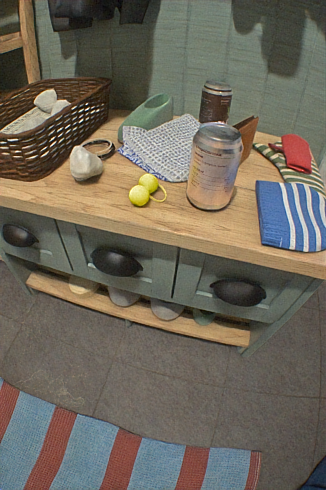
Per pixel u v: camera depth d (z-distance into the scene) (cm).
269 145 51.0
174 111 62.2
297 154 45.1
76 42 52.9
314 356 64.3
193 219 35.9
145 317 66.5
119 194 39.1
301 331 70.3
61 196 38.6
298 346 67.0
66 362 63.5
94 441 48.8
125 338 69.5
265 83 50.4
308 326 71.3
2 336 66.4
